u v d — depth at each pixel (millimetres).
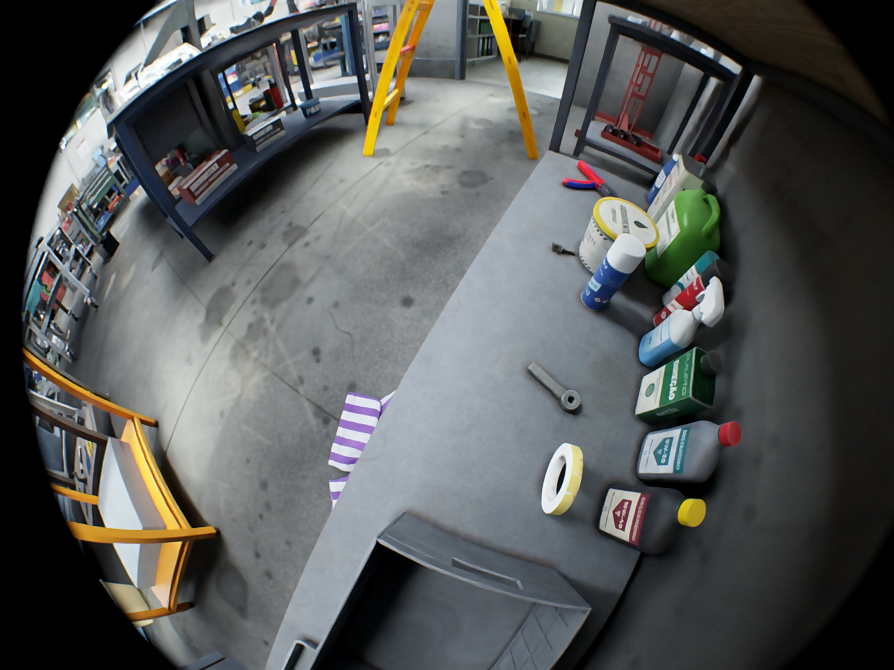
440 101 1597
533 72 2394
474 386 512
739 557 184
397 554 353
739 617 97
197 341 660
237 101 2711
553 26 2658
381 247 878
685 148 980
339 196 1007
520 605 316
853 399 113
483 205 1004
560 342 566
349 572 326
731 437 264
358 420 606
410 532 312
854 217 121
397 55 735
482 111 1510
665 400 410
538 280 635
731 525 242
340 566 329
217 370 628
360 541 361
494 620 299
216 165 755
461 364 531
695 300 463
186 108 564
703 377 357
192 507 402
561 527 397
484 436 471
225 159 788
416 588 324
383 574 330
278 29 467
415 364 524
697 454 303
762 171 397
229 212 978
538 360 544
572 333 577
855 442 86
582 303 615
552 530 395
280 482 519
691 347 619
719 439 283
